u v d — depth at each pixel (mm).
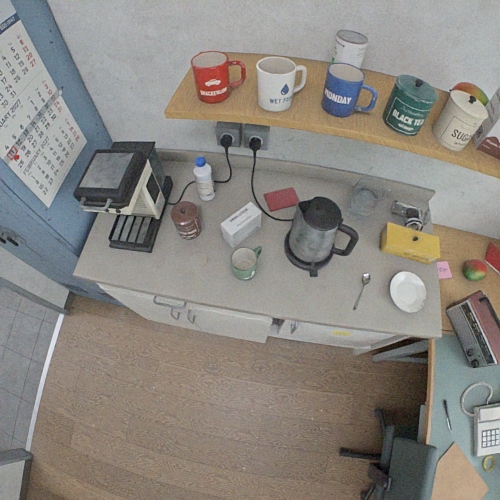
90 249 977
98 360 1667
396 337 1118
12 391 1557
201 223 1005
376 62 615
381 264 923
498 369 884
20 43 502
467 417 823
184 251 962
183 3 556
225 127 898
